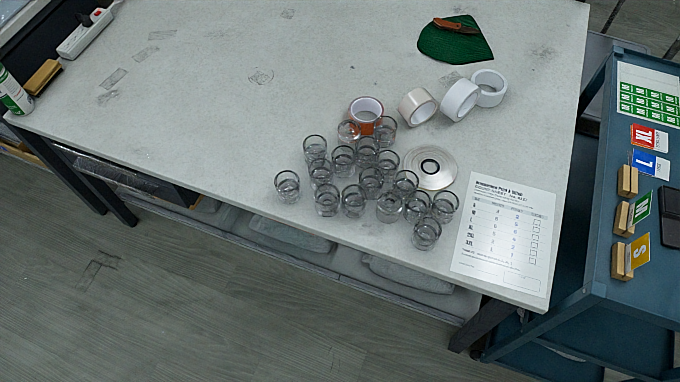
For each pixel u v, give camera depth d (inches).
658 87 43.31
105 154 45.00
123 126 46.78
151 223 74.21
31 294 67.91
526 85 49.64
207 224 65.40
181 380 61.81
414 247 39.80
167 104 48.28
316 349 64.04
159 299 67.68
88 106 48.23
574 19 55.47
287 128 46.54
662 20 100.75
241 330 65.38
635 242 32.54
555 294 46.77
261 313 66.66
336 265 62.20
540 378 55.69
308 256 62.88
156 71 50.82
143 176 49.66
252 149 45.21
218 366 62.81
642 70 44.48
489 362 57.78
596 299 32.70
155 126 46.75
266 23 54.86
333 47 52.64
